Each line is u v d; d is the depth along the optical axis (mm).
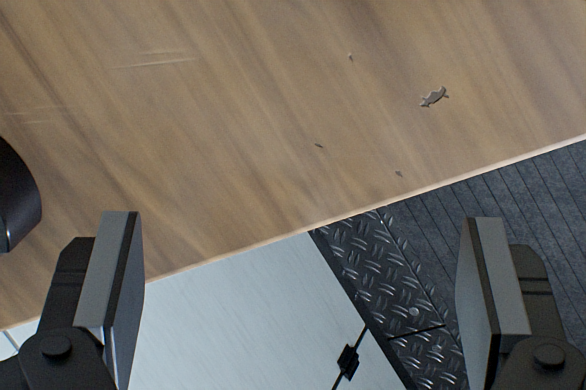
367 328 1651
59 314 195
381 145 439
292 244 1489
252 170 470
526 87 402
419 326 1650
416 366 1694
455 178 434
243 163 470
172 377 1243
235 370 1329
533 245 1494
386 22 410
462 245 218
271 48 435
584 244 1464
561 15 383
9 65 491
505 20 392
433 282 1592
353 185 454
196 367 1277
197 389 1269
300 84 438
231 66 446
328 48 425
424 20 404
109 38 462
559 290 1516
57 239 538
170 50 454
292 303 1453
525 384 174
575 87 395
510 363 178
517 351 180
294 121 449
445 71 411
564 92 398
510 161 421
